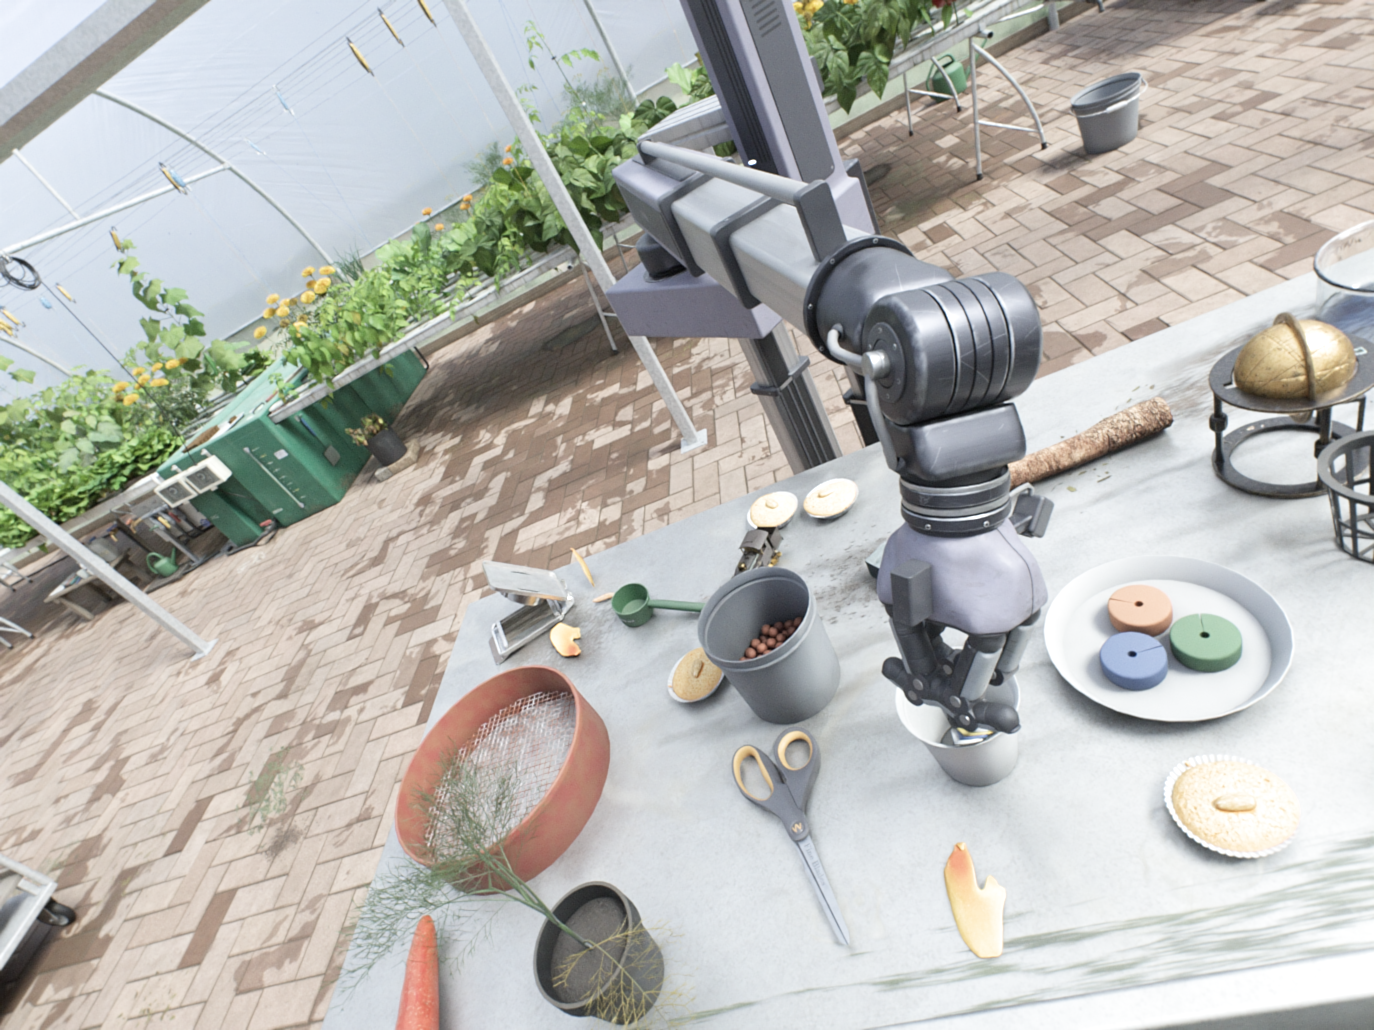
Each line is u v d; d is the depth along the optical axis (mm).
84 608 5286
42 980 2362
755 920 577
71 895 2662
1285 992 338
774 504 941
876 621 747
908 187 4107
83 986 2245
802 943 547
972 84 3443
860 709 677
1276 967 345
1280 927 430
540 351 5107
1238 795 467
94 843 2869
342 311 4004
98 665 4481
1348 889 427
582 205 3544
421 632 2905
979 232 3252
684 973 572
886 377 370
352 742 2551
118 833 2836
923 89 5370
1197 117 3100
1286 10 3501
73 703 4181
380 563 3619
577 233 2494
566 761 707
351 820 2236
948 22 3126
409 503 4056
